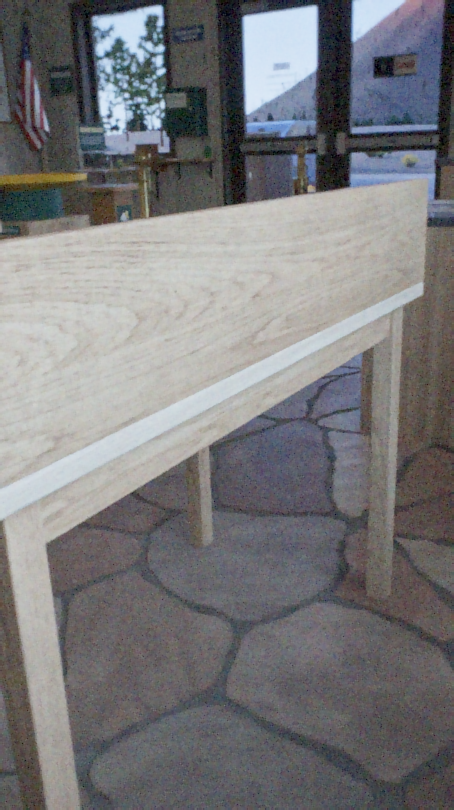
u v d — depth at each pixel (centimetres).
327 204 106.3
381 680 143.1
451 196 304.5
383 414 153.6
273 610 166.1
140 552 192.4
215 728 132.8
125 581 179.5
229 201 606.7
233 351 90.3
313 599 170.1
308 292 105.3
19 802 119.1
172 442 89.1
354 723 132.7
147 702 139.7
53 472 66.9
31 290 61.6
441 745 127.2
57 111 670.6
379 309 129.8
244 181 605.3
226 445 259.9
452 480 226.5
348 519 205.9
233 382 91.4
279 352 100.9
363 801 116.9
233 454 252.0
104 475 79.3
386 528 161.4
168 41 587.1
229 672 146.9
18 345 61.2
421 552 187.3
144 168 296.1
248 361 93.7
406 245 136.7
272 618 163.8
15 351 61.1
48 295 63.2
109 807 117.9
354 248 116.7
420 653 150.3
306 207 100.9
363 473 233.6
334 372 339.1
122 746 129.5
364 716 134.3
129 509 215.8
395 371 150.9
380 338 143.6
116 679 146.1
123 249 70.5
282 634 157.8
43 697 74.7
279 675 145.5
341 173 559.1
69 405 67.4
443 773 121.5
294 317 102.7
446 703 136.6
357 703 137.4
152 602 170.7
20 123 650.5
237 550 191.5
